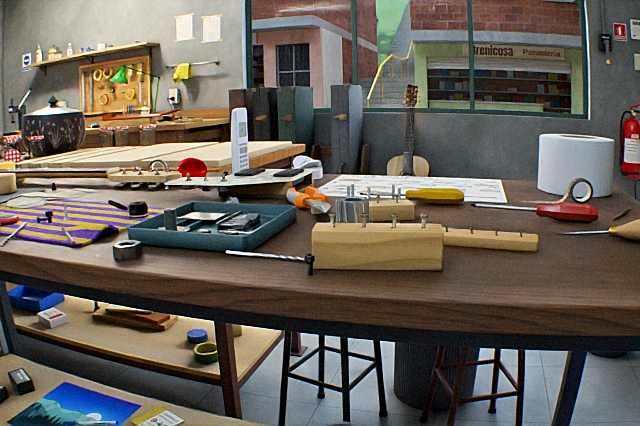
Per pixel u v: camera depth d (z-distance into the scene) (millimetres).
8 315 1570
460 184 997
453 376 1582
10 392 1330
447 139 3438
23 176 1176
